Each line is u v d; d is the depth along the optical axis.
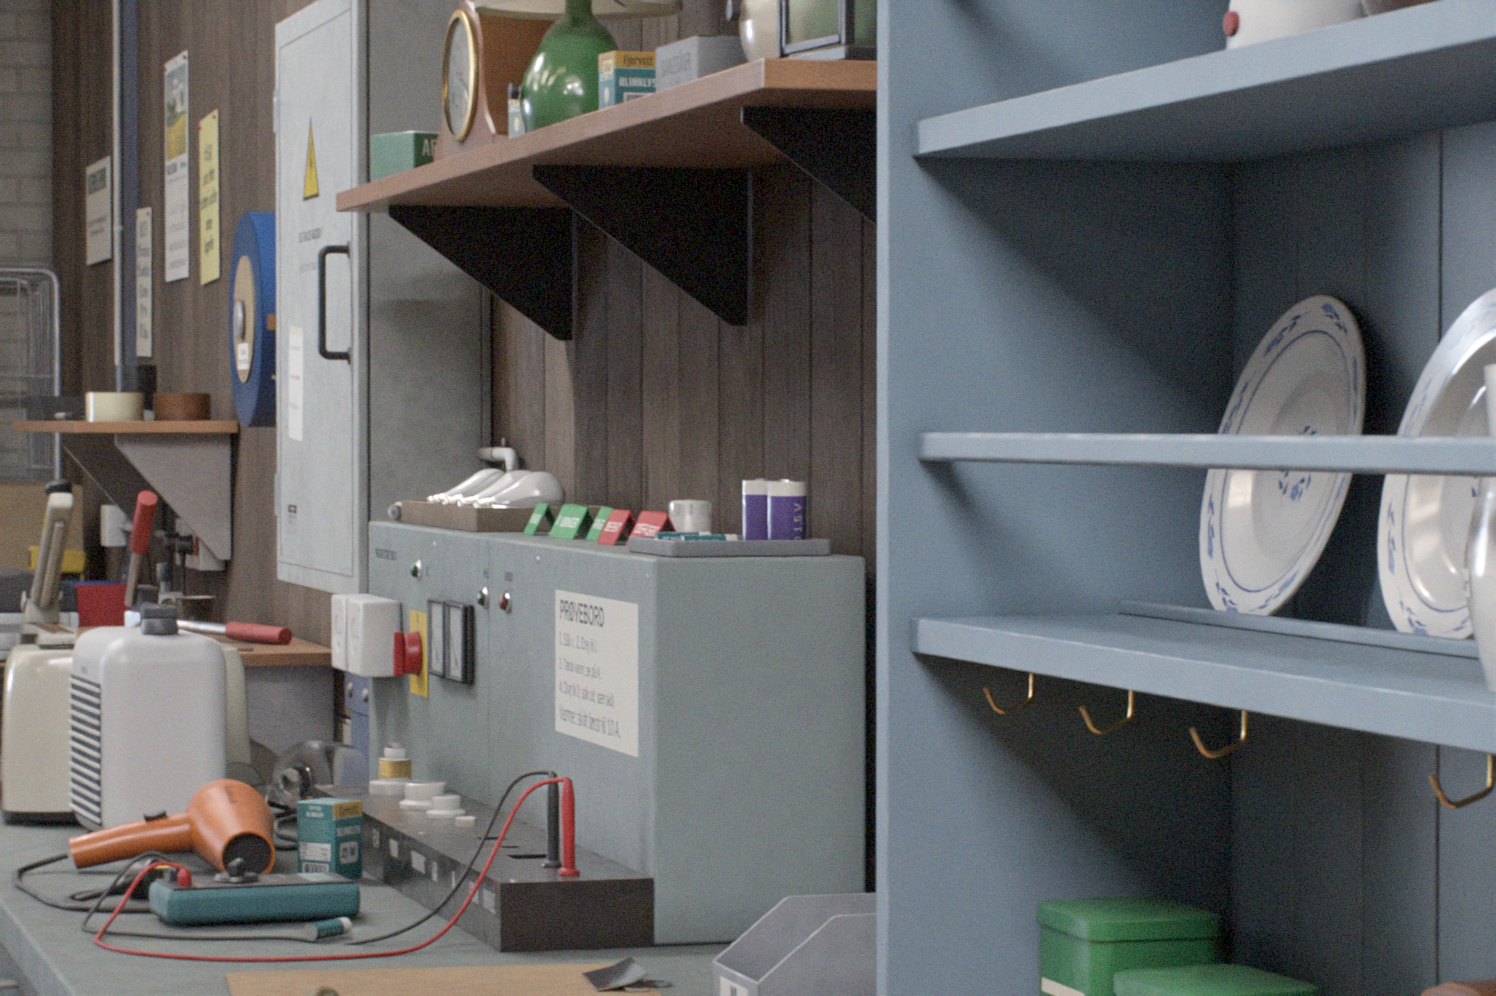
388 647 4.291
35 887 3.676
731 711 3.273
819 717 3.295
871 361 3.340
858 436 3.375
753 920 3.284
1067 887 2.521
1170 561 2.534
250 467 6.592
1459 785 2.232
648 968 3.133
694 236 3.665
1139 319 2.524
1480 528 1.797
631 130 3.191
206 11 7.041
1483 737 1.723
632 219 3.648
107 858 3.794
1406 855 2.299
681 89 3.001
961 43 2.485
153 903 3.424
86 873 3.790
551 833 3.333
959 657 2.394
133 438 6.720
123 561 8.250
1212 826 2.548
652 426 4.040
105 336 8.523
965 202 2.489
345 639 4.379
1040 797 2.514
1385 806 2.326
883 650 2.489
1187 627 2.361
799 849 3.293
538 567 3.655
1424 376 2.221
